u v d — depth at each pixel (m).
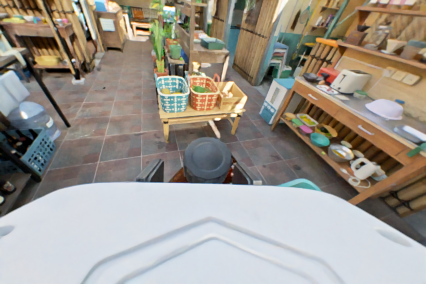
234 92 1.988
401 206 1.426
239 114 1.845
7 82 1.031
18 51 1.225
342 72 1.448
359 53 1.537
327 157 1.552
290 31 3.449
